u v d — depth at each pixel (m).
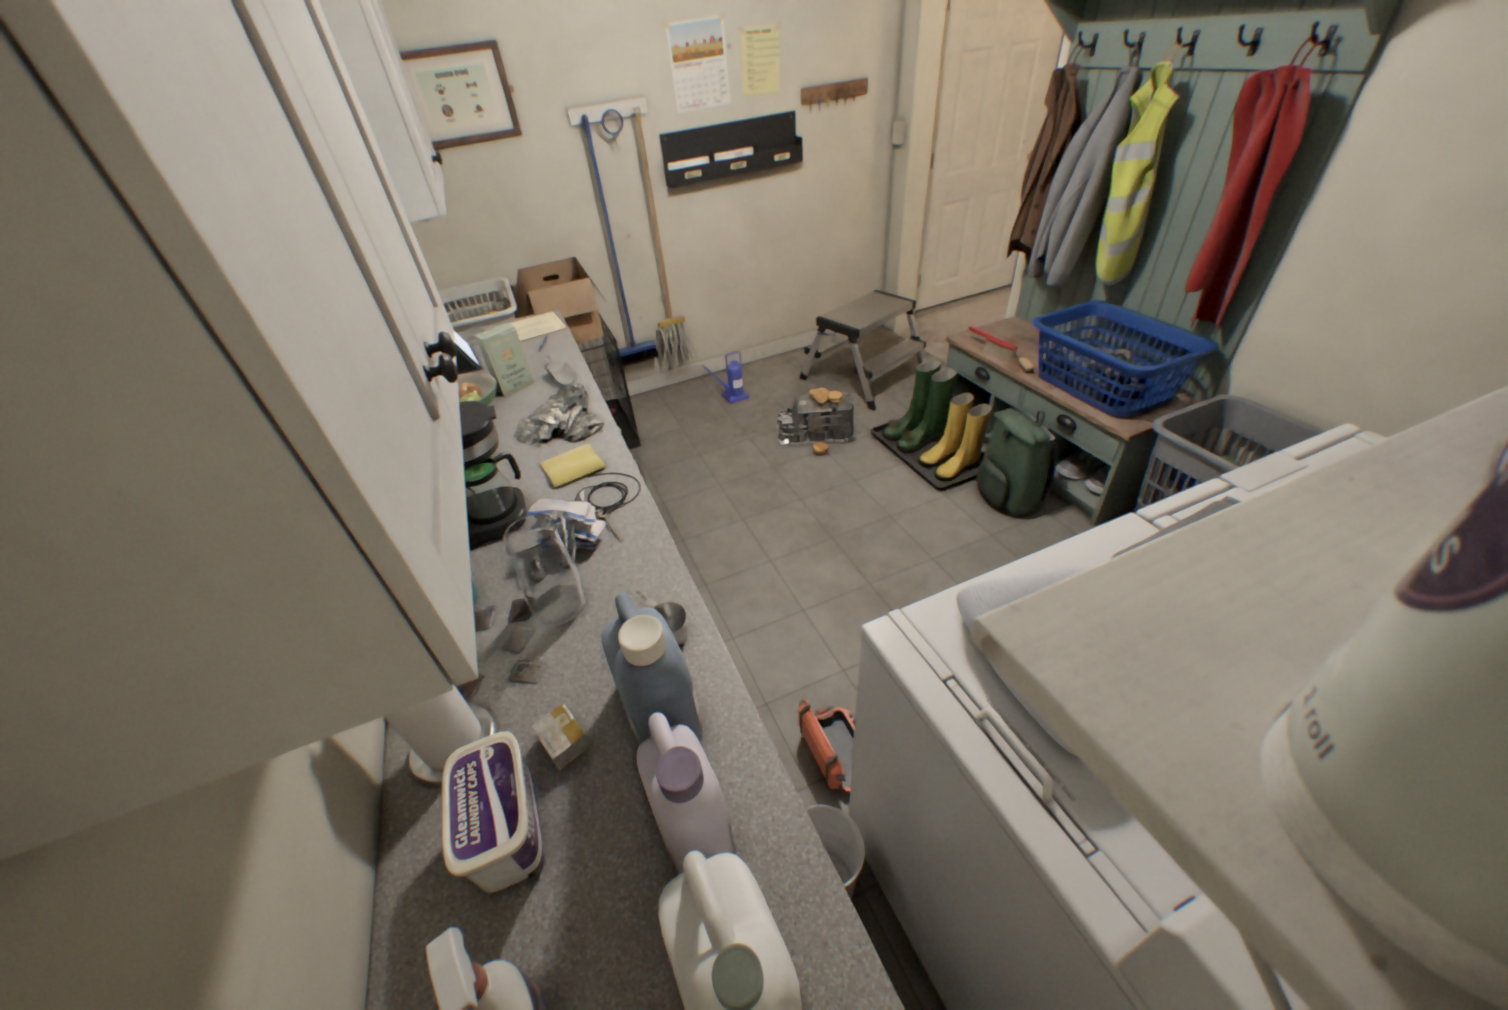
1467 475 0.419
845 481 2.905
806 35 3.053
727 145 3.201
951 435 2.878
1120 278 2.398
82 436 0.281
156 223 0.251
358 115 0.798
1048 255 2.496
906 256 3.836
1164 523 1.230
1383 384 1.816
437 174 2.086
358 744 0.936
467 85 2.648
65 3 0.215
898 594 2.322
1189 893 0.739
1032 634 0.354
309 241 0.433
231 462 0.312
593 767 0.952
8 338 0.252
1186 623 0.349
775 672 2.105
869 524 2.649
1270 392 2.106
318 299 0.411
